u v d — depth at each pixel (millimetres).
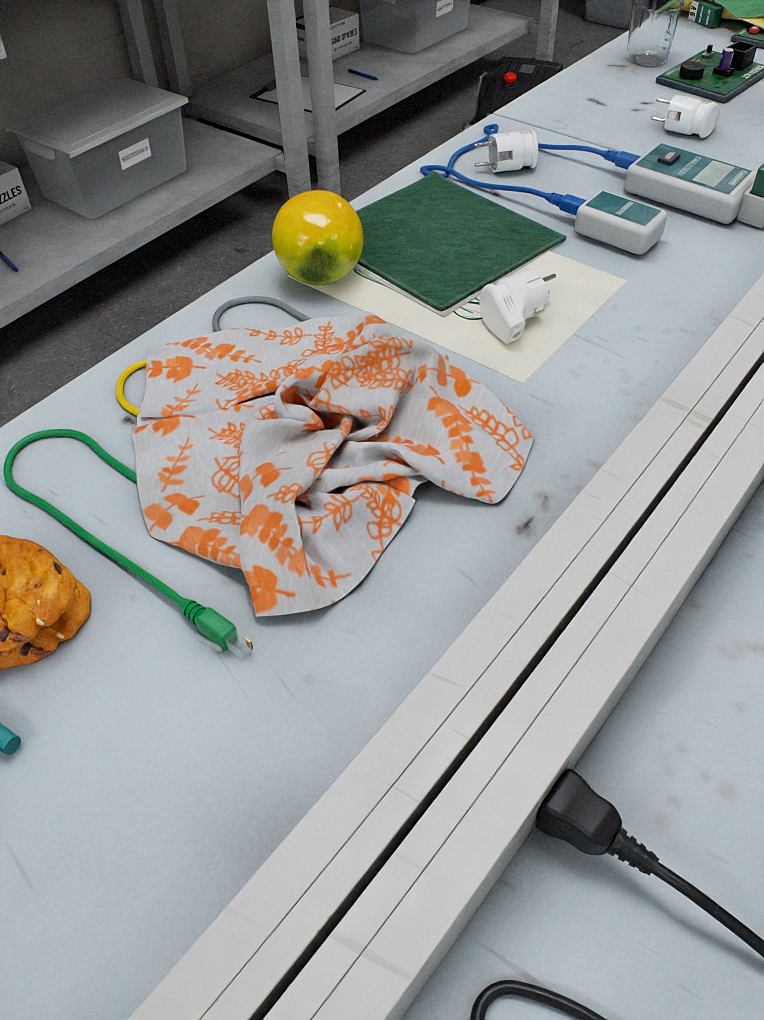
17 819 399
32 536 520
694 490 466
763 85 957
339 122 2522
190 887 377
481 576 490
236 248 2410
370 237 734
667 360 618
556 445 561
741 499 466
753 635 458
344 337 636
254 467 520
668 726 423
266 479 503
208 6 2668
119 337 2140
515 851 377
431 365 561
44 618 442
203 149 2411
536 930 361
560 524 452
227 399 587
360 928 319
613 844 358
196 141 2449
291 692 443
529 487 537
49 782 412
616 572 430
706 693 435
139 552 509
